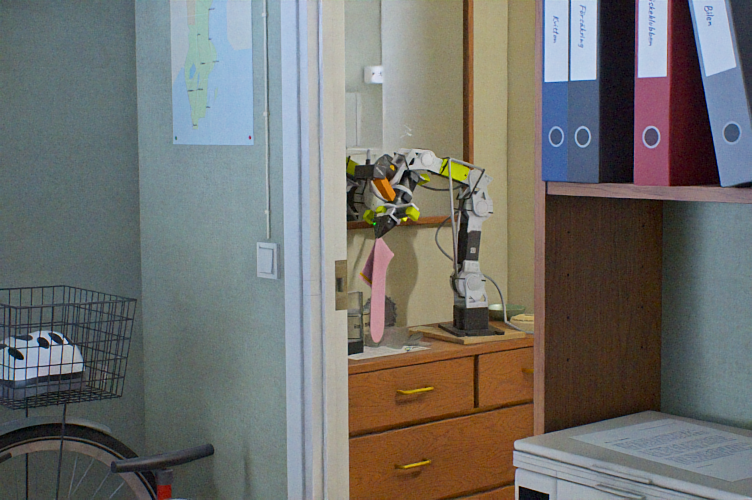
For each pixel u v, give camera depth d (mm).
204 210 3209
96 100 3360
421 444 3227
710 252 2055
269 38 2948
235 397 3155
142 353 3492
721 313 2046
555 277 1956
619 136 1832
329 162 2882
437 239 3488
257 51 2988
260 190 3015
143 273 3466
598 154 1809
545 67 1894
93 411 3414
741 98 1630
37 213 3280
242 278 3097
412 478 3216
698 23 1673
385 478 3162
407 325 3669
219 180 3148
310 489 2935
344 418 2971
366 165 3249
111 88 3384
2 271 3233
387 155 3331
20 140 3240
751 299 2002
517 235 3853
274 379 3020
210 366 3234
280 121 2936
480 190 3407
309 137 2858
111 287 3422
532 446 1869
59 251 3324
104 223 3397
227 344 3167
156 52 3340
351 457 3092
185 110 3247
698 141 1743
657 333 2113
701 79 1738
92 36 3341
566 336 1980
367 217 3364
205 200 3203
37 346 2753
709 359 2070
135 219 3453
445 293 3750
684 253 2094
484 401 3352
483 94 3791
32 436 2919
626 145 1842
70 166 3327
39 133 3270
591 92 1811
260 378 3065
